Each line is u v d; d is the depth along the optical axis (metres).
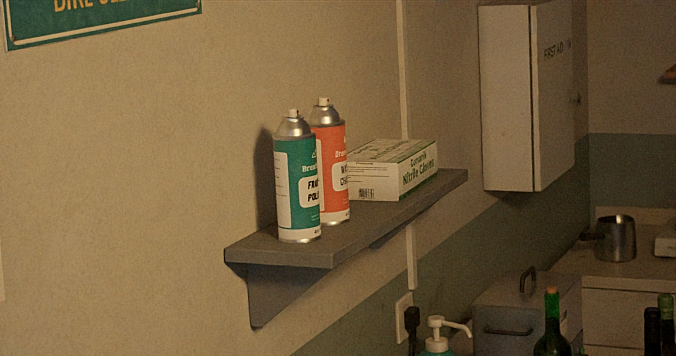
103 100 1.707
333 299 2.384
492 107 3.103
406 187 2.268
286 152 1.980
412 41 2.704
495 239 3.258
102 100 1.705
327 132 2.075
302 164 1.984
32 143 1.575
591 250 3.816
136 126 1.779
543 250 3.664
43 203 1.598
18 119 1.550
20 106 1.552
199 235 1.941
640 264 3.647
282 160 1.986
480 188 3.140
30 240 1.577
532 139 3.088
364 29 2.476
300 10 2.226
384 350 2.614
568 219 3.906
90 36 1.676
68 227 1.646
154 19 1.804
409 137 2.669
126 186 1.761
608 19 4.016
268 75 2.126
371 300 2.545
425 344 2.826
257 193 2.104
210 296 1.976
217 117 1.979
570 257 3.755
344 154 2.100
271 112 2.139
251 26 2.068
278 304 2.061
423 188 2.333
